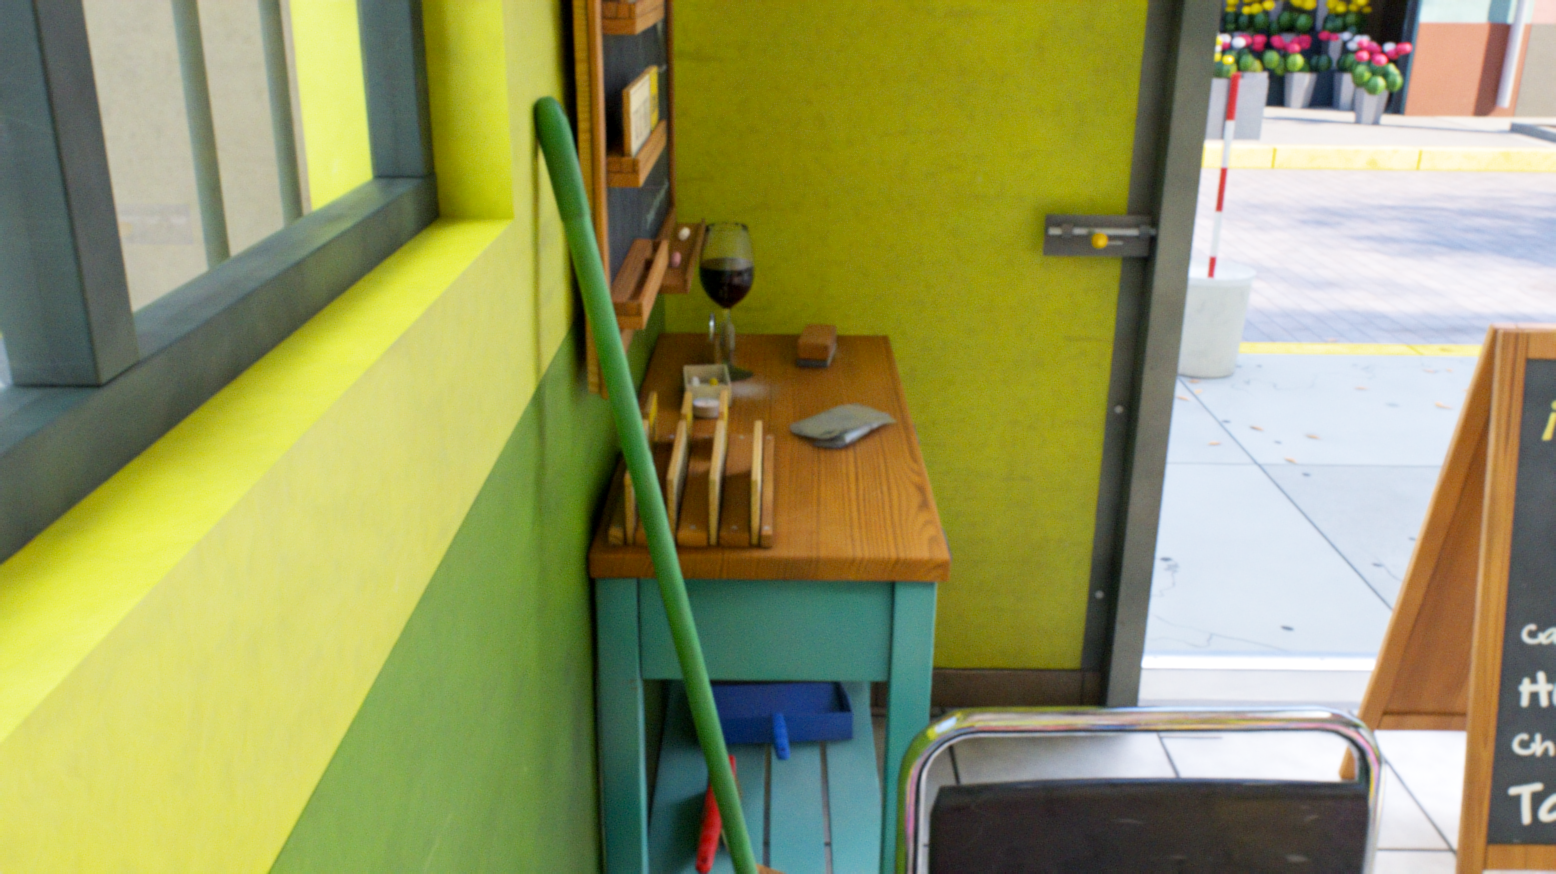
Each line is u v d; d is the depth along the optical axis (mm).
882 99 2245
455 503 834
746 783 2020
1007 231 2321
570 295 1289
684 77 2232
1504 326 1924
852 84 2236
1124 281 2348
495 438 951
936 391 2422
